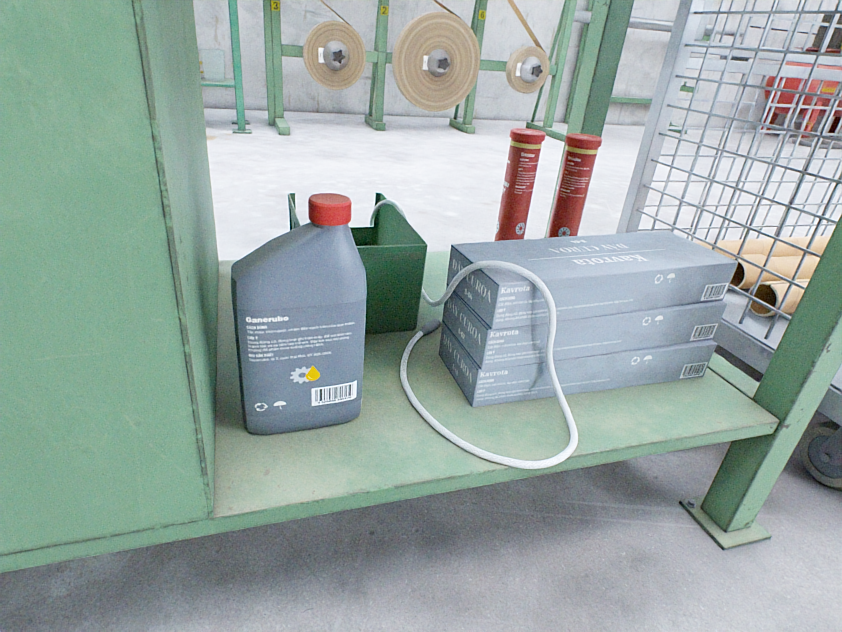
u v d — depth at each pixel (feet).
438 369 2.096
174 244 1.031
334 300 1.516
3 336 1.020
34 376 1.075
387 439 1.715
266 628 1.775
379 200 2.792
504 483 2.440
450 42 9.917
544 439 1.776
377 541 2.110
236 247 4.674
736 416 1.978
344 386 1.677
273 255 1.433
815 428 2.586
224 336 2.186
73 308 1.033
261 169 7.163
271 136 9.242
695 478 2.569
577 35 13.045
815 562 2.190
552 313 1.717
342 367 1.638
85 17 0.825
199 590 1.873
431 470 1.609
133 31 0.851
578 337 1.889
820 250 3.654
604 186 7.882
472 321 1.842
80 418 1.149
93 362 1.097
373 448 1.673
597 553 2.143
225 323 2.279
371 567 2.006
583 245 2.038
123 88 0.884
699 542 2.232
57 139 0.892
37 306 1.011
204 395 1.400
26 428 1.123
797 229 6.646
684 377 2.166
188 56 1.767
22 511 1.218
